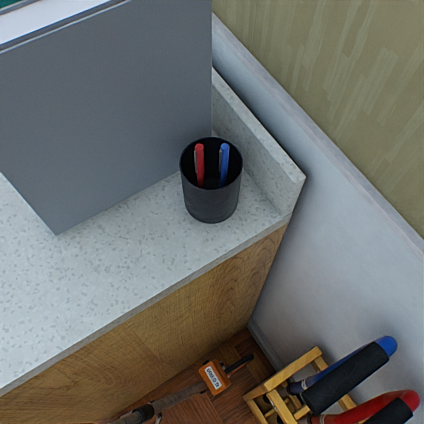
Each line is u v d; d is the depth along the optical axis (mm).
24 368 505
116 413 1266
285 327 1013
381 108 377
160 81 453
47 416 761
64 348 515
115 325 552
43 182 477
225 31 545
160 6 377
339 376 480
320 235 596
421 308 467
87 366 639
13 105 373
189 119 538
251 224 589
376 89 371
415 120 350
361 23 348
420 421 616
